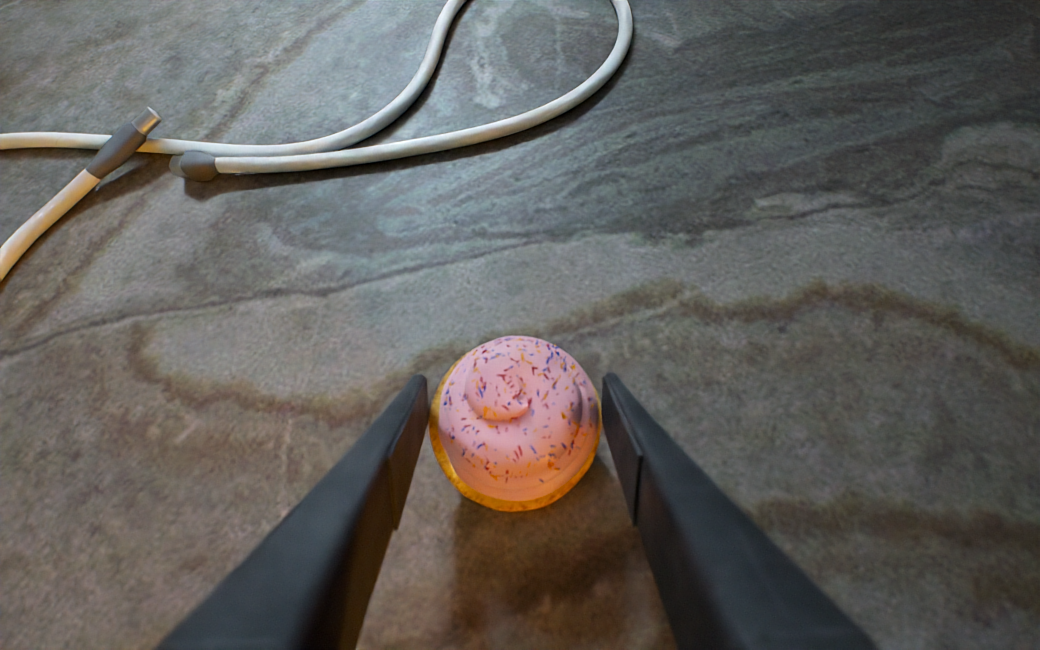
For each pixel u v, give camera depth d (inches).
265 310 9.10
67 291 9.49
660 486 4.33
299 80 11.38
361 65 11.47
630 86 10.76
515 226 9.51
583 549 7.26
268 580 3.25
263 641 2.82
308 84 11.32
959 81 10.32
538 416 5.96
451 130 10.55
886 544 7.08
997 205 9.12
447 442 6.45
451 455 6.62
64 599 7.38
